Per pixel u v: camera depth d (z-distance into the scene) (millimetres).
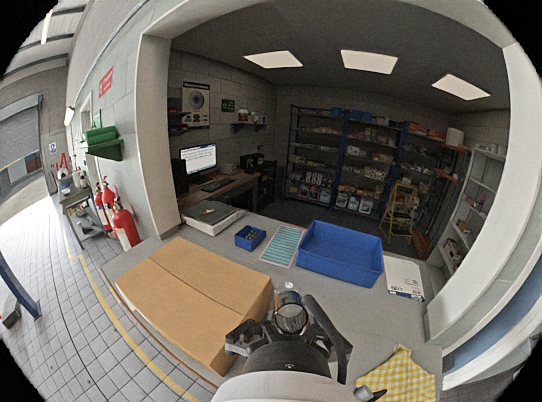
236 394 56
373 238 880
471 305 254
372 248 904
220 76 1902
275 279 752
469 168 1222
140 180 766
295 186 3690
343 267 710
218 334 340
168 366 876
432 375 243
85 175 1799
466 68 519
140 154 663
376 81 1911
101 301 1200
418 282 686
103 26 483
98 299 1205
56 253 1489
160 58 534
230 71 2009
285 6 639
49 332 493
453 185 1935
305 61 1725
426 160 2524
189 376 847
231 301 432
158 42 474
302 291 695
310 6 608
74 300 1037
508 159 184
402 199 2689
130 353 855
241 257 867
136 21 367
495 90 433
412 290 647
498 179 855
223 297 441
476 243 325
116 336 941
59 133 3095
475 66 404
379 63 1223
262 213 3229
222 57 1639
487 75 369
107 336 897
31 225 1762
